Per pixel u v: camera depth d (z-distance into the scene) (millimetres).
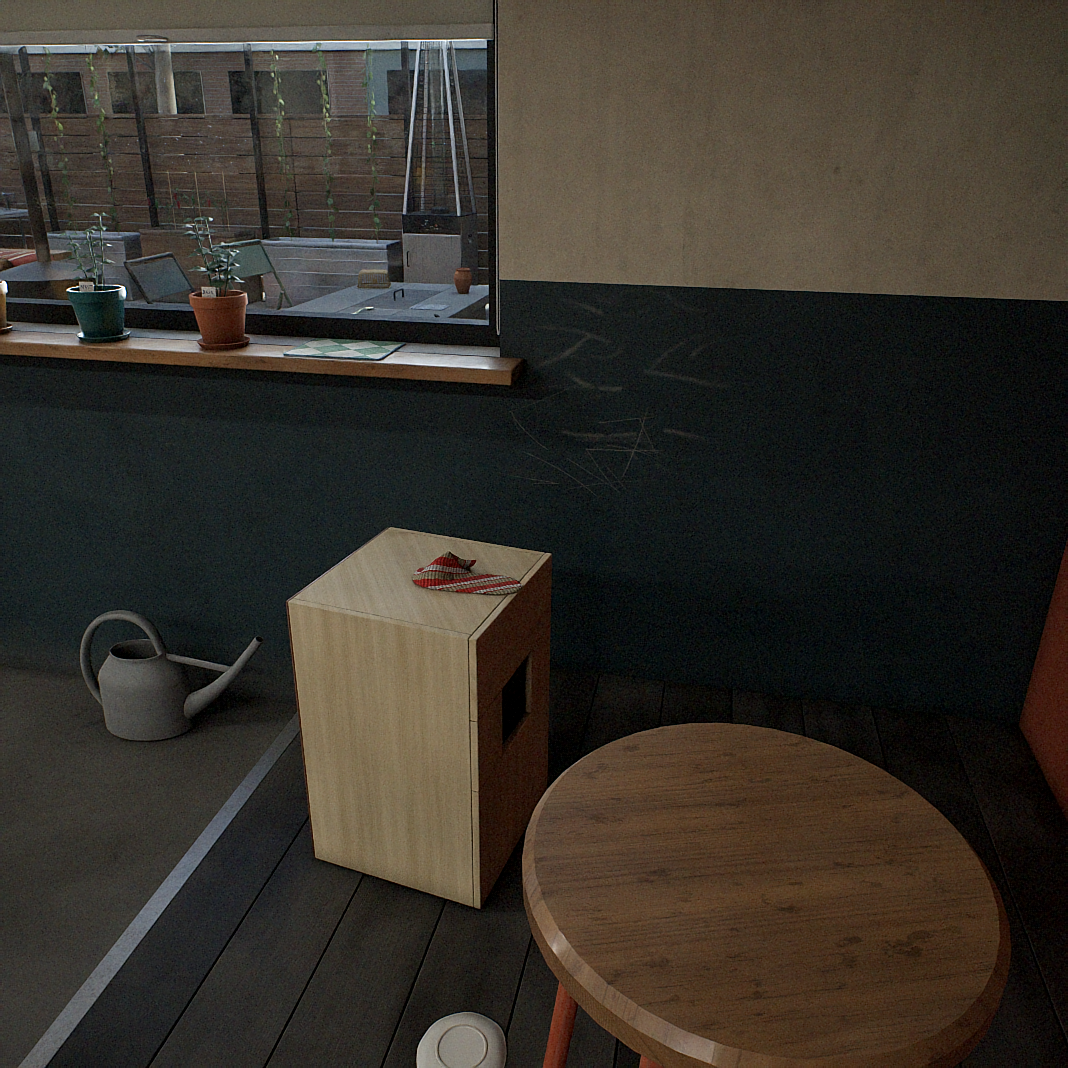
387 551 1442
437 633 1202
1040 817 1580
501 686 1303
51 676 2335
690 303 1665
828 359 1651
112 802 1888
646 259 1651
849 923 576
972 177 1494
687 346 1695
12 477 2140
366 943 1315
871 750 1753
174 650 2239
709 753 738
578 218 1649
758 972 541
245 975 1262
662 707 1885
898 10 1428
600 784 701
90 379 1993
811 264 1596
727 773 715
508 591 1306
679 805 679
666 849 636
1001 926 578
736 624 1893
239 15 1692
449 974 1267
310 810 1424
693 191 1591
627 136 1579
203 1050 1156
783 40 1476
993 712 1847
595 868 618
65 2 1750
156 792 1919
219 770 1989
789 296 1624
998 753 1749
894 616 1813
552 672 2005
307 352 1781
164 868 1716
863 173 1525
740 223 1595
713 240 1615
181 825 1826
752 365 1684
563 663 2018
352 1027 1189
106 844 1774
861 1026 508
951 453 1669
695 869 618
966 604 1773
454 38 1623
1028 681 1806
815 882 609
